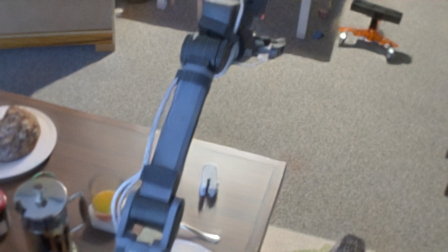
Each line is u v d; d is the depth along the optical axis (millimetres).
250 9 1148
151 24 3508
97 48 3248
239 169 1578
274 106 3012
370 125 2951
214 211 1465
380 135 2900
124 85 3061
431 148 2852
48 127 1620
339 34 3565
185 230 1415
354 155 2781
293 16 3682
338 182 2644
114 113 2894
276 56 1200
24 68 3120
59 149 1588
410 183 2665
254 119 2927
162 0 3604
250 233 1420
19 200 1193
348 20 3698
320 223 2461
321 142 2834
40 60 3181
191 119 993
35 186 1184
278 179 1560
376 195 2598
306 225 2449
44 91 2986
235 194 1511
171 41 3387
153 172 959
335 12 3760
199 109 1006
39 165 1538
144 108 2936
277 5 3771
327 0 3870
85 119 1684
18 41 3137
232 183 1538
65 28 3152
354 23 3676
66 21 3127
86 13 3116
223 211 1466
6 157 1505
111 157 1579
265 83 3149
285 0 3827
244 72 3209
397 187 2642
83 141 1617
